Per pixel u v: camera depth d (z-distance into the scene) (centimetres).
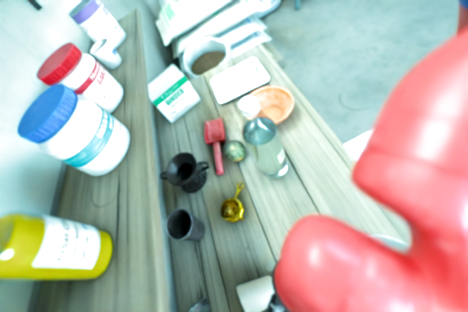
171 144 90.6
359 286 12.9
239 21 145.5
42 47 55.1
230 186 69.1
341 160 58.4
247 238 59.1
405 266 13.2
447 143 11.5
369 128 126.8
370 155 14.5
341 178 56.2
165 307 24.0
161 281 25.3
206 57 140.0
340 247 14.1
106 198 35.3
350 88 144.5
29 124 30.2
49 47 57.5
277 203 60.2
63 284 30.5
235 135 78.2
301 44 184.0
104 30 62.4
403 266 13.2
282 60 173.3
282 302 28.6
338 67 156.6
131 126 42.3
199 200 71.6
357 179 15.0
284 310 32.1
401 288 12.4
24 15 54.2
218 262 59.7
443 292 11.7
